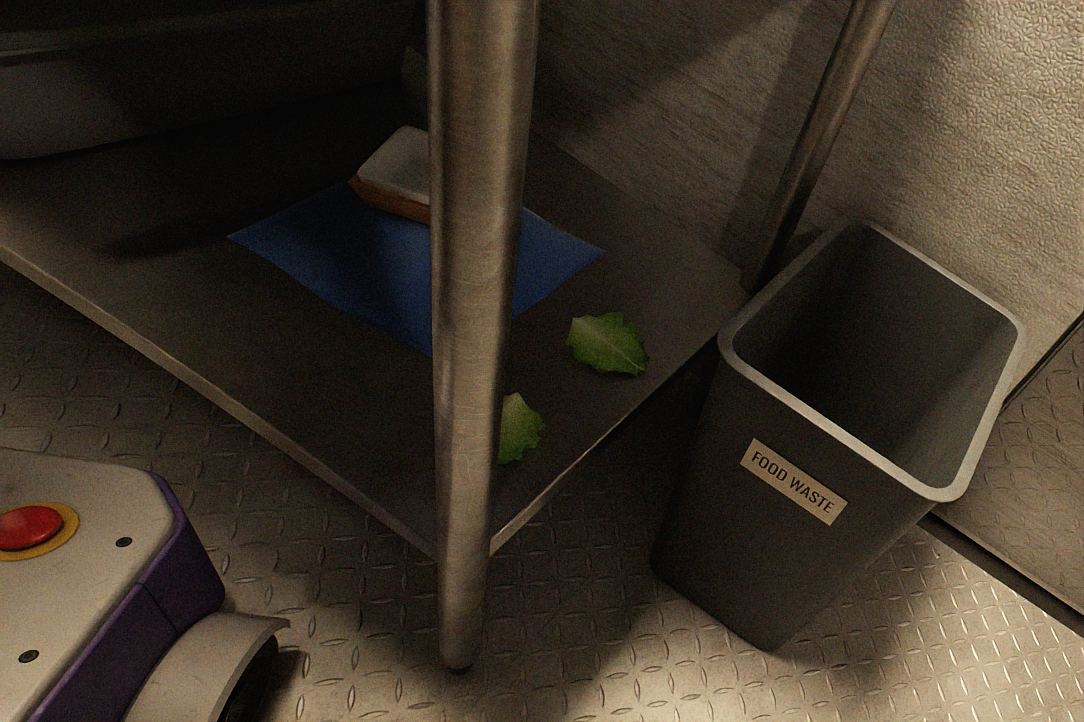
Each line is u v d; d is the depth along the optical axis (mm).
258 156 773
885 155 843
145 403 846
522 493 642
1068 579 1148
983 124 774
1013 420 1019
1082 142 740
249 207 726
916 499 628
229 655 611
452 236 333
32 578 513
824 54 807
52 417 803
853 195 892
